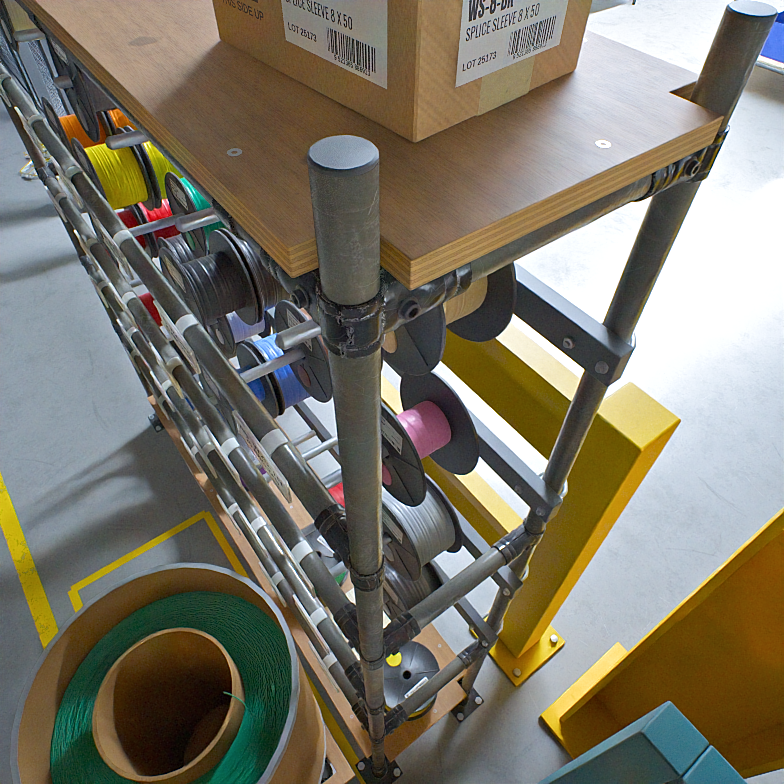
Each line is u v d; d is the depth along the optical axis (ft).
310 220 0.913
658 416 2.933
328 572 2.565
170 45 1.355
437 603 2.467
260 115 1.137
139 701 3.477
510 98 1.182
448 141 1.079
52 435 7.096
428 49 0.960
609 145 1.074
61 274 9.041
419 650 4.745
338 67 1.113
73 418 7.264
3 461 6.852
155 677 3.544
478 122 1.127
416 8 0.906
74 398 7.469
